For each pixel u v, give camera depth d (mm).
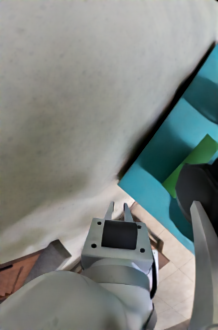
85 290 56
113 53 114
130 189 369
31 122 125
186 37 126
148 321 67
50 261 400
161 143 324
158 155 330
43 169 188
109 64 127
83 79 126
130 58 134
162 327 1022
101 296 57
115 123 232
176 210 312
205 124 261
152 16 68
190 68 244
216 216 67
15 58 61
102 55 110
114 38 94
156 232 1137
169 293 1043
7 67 63
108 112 199
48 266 408
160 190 331
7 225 201
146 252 139
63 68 100
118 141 284
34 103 111
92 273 108
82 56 99
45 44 66
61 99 130
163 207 328
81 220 464
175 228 313
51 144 168
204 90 244
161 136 323
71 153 209
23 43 53
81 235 608
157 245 998
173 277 1040
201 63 256
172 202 317
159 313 1068
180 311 952
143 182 352
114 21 69
